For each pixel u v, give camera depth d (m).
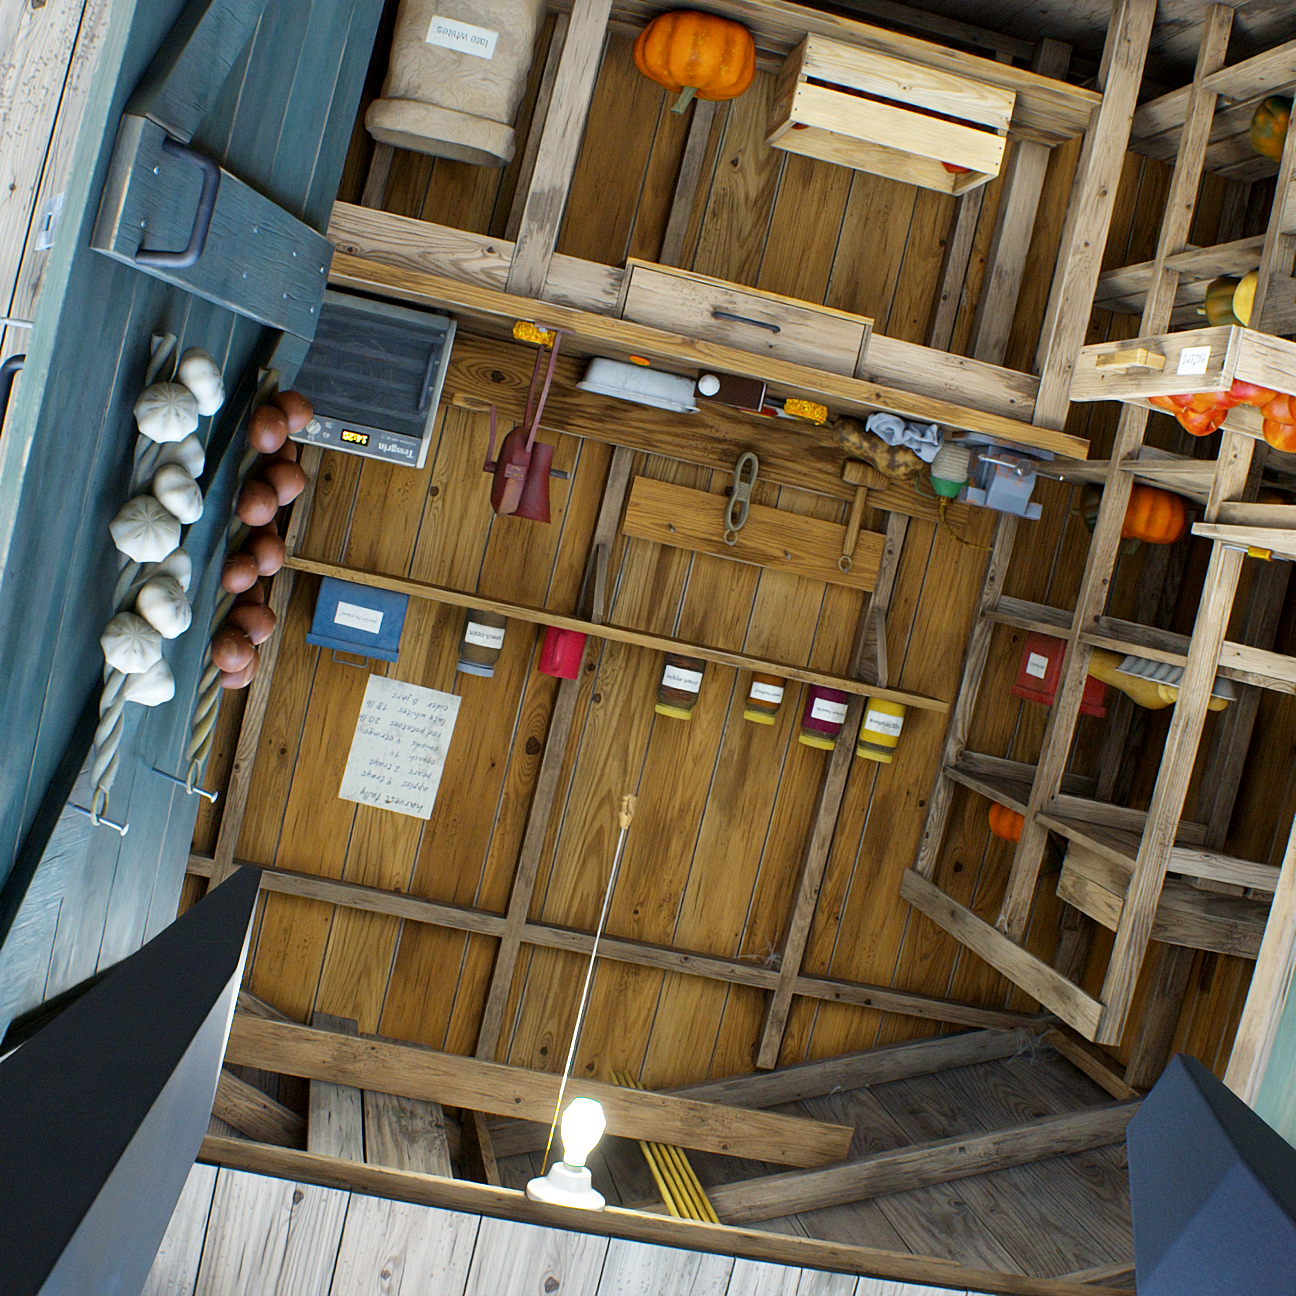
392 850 4.051
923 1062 4.196
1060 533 4.192
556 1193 2.824
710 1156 3.917
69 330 1.372
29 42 1.927
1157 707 3.693
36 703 1.480
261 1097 3.411
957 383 3.538
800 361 3.492
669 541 3.995
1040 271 4.132
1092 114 3.569
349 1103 3.369
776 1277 2.164
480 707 4.049
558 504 4.033
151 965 0.129
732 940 4.172
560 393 3.936
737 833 4.151
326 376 3.798
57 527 1.440
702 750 4.124
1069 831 3.363
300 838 4.021
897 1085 4.159
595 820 4.105
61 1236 0.099
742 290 3.467
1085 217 3.539
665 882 4.139
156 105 1.375
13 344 1.954
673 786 4.122
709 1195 3.537
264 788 4.001
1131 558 4.220
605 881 4.120
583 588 3.994
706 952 4.166
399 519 3.990
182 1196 2.059
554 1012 4.131
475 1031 4.111
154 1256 0.135
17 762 1.467
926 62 3.550
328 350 3.495
